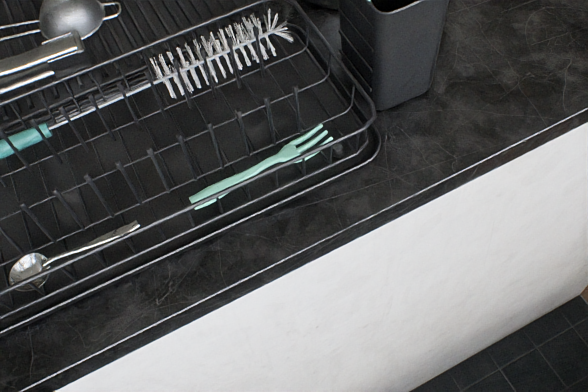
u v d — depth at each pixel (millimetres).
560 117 572
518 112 578
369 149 564
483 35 635
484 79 603
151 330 498
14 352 489
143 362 573
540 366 1329
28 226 549
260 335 661
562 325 1373
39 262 505
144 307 502
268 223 535
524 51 619
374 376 1058
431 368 1241
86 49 646
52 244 537
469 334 1166
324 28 658
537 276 1067
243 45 591
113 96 608
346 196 543
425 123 580
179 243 528
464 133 570
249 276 509
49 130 567
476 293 958
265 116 578
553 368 1325
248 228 534
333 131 579
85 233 540
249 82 621
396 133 576
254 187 552
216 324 586
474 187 630
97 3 679
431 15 505
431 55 550
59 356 485
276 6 682
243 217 525
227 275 511
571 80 594
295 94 517
